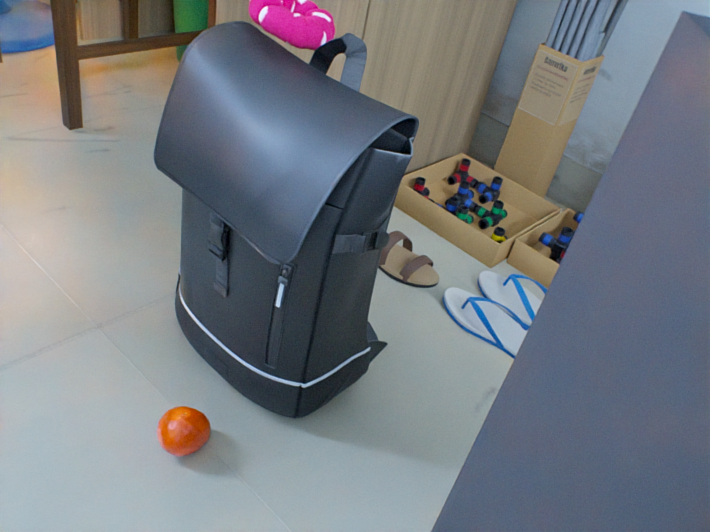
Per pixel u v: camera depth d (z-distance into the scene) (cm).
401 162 68.6
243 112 73.2
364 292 83.8
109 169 134.2
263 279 77.9
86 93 158.1
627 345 20.8
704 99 19.5
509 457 30.2
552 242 130.0
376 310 115.0
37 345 94.9
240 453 87.0
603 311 23.4
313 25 77.9
